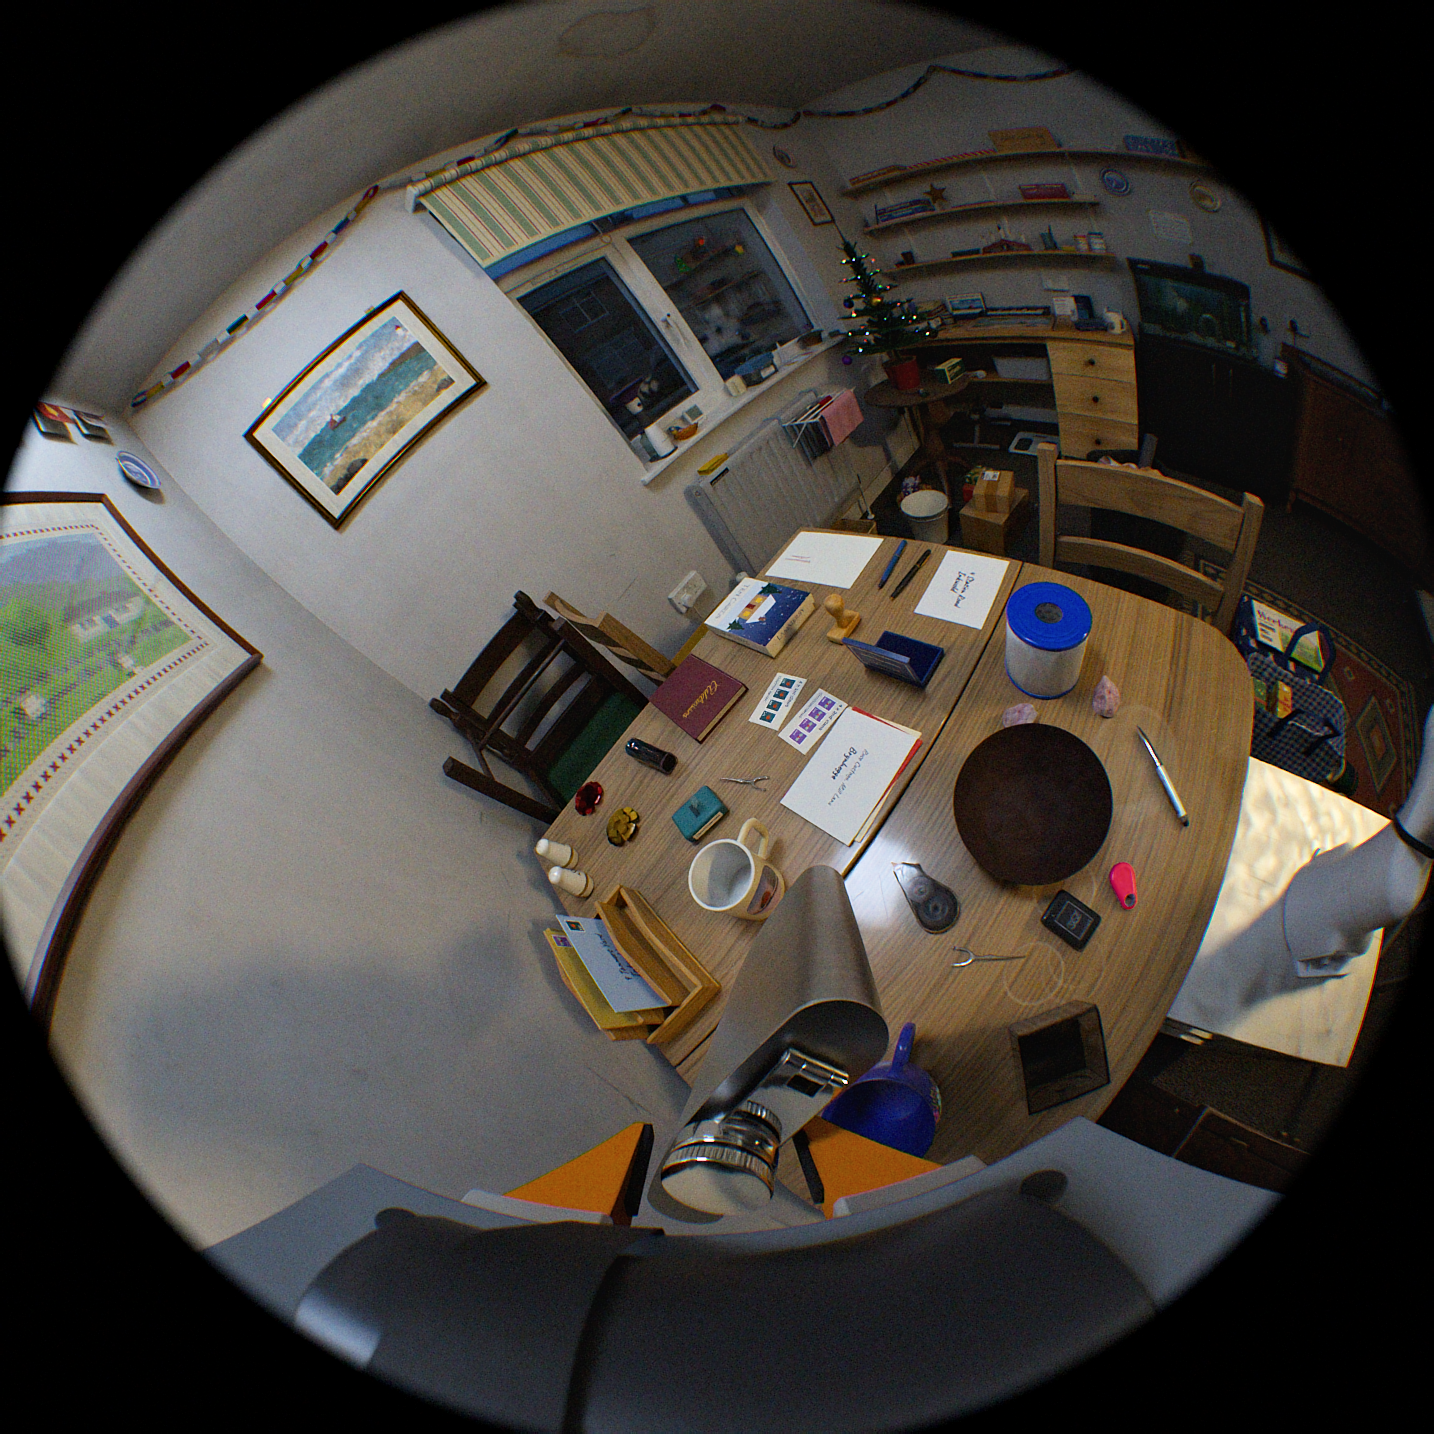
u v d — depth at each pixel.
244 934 0.164
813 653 0.671
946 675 0.526
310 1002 0.178
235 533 0.551
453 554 1.010
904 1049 0.253
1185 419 0.781
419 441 0.812
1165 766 0.301
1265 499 0.622
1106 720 0.371
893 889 0.423
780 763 0.593
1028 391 1.620
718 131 0.557
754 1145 0.053
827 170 0.903
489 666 1.173
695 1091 0.081
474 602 1.104
